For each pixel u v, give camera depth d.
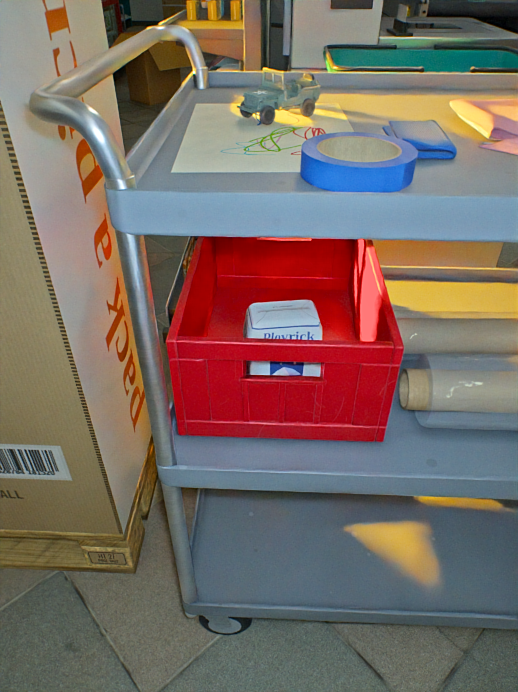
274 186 0.487
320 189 0.481
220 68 1.465
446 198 0.411
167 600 1.029
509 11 2.307
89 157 0.757
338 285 0.989
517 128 0.593
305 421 0.679
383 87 0.838
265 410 0.670
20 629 0.985
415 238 0.434
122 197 0.422
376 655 0.949
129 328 0.988
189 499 1.219
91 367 0.789
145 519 1.169
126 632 0.980
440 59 1.240
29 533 0.993
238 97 0.785
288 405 0.662
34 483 0.900
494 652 0.953
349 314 0.927
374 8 1.222
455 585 0.900
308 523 0.998
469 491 0.638
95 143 0.400
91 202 0.770
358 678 0.919
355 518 1.007
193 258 0.760
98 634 0.978
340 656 0.947
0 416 0.798
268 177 0.506
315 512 1.018
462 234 0.429
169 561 1.095
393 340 0.601
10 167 0.555
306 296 0.975
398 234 0.432
